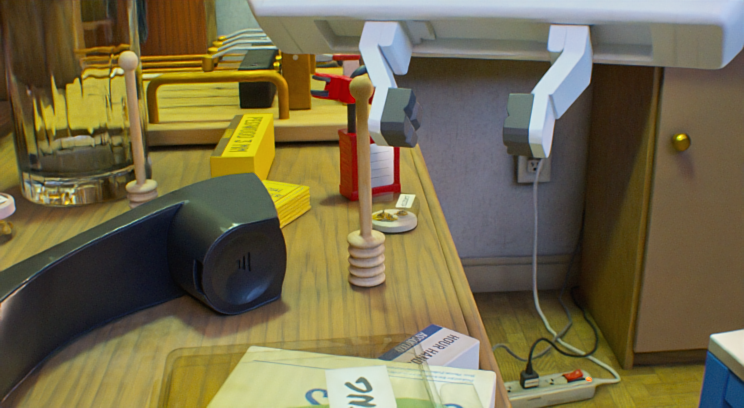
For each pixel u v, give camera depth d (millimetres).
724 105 1464
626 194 1627
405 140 327
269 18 356
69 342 411
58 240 533
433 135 1873
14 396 365
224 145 598
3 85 898
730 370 735
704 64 312
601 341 1775
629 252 1620
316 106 758
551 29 313
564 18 309
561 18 309
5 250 519
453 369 304
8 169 674
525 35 338
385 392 200
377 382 205
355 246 457
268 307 445
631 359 1656
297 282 472
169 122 718
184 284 435
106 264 413
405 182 625
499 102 1853
